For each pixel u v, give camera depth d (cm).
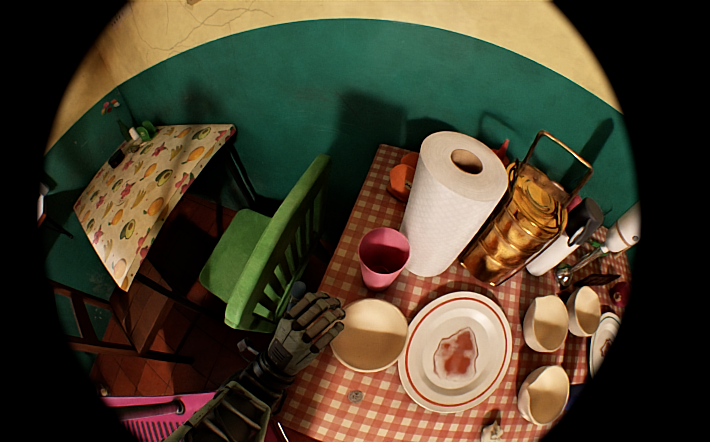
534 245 23.7
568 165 37.9
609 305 25.7
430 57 37.8
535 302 28.1
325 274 42.1
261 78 56.9
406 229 35.4
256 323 43.4
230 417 14.2
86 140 67.6
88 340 33.5
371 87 50.1
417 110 50.7
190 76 61.1
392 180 48.7
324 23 38.5
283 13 37.7
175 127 84.7
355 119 60.2
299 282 28.1
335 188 89.1
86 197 66.9
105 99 70.8
